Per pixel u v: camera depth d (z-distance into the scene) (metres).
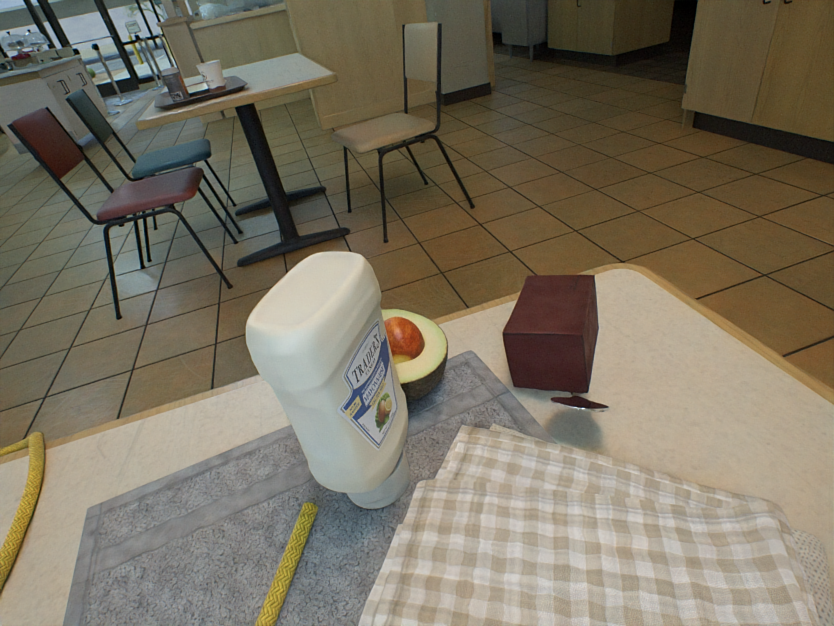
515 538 0.231
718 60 2.377
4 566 0.285
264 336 0.186
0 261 2.940
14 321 2.236
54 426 1.561
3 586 0.282
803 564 0.210
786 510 0.240
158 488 0.316
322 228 2.498
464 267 1.930
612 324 0.377
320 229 2.492
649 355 0.343
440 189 2.655
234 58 5.350
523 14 4.919
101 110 6.231
